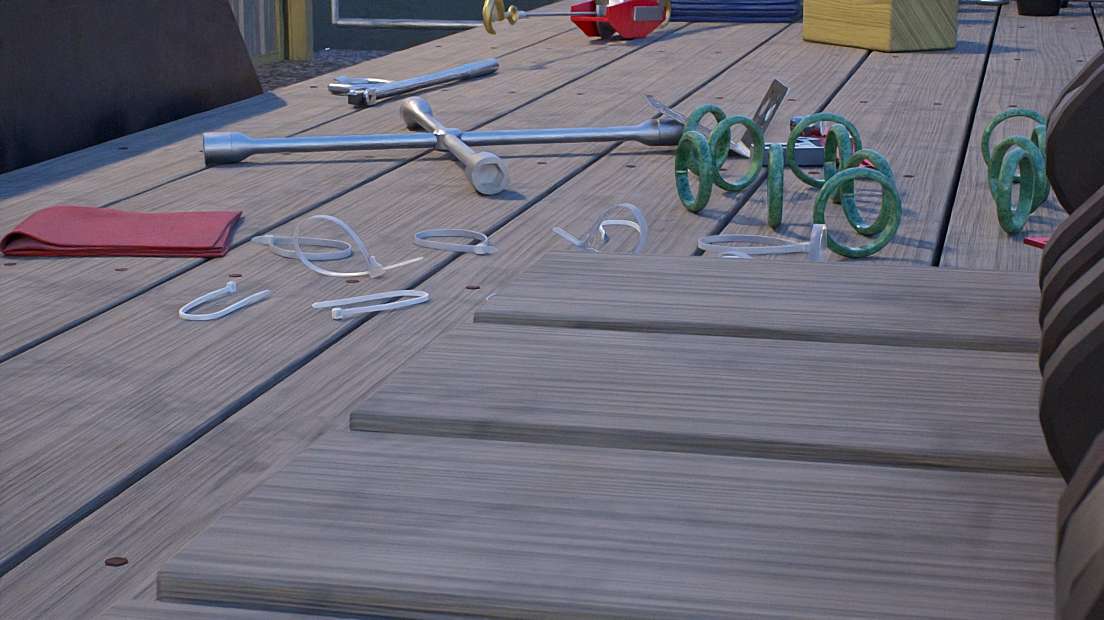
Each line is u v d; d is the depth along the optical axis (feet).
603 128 7.099
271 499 1.955
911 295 2.857
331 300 4.773
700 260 3.102
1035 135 6.117
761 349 2.546
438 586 1.723
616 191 6.315
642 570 1.762
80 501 3.294
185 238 5.394
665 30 12.012
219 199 6.159
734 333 2.686
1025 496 1.965
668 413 2.255
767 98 7.214
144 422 3.751
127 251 5.291
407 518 1.899
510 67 9.947
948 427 2.200
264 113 8.214
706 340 2.593
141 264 5.187
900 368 2.452
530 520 1.894
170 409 3.838
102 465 3.488
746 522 1.888
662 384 2.378
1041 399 1.561
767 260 3.102
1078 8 13.758
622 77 9.511
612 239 5.531
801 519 1.897
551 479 2.018
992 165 5.918
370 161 6.917
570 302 2.812
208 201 6.124
